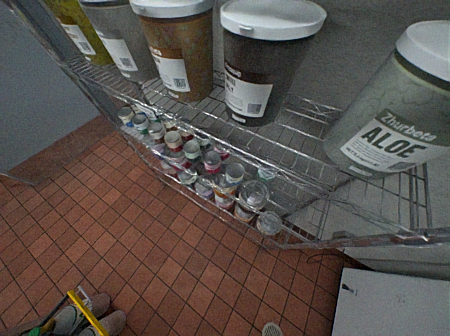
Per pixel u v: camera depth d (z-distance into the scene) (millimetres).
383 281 825
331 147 306
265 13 230
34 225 1360
